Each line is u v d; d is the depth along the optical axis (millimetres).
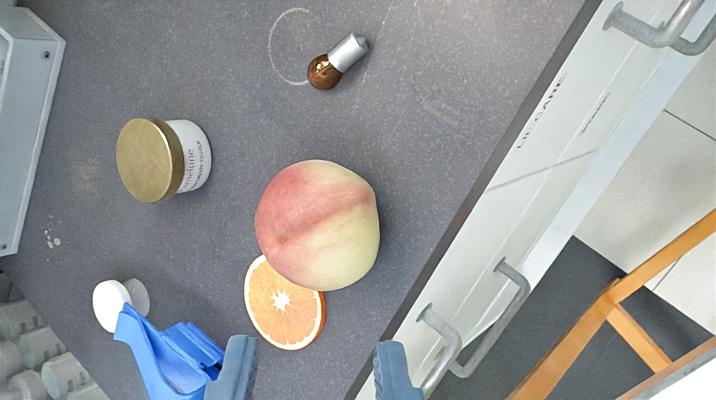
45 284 683
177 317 571
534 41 358
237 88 486
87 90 588
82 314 654
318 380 490
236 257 517
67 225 642
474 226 470
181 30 508
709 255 1157
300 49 447
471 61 380
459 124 391
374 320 451
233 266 520
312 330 477
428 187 410
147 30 530
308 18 439
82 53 583
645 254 1217
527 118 393
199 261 542
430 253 417
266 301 498
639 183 1202
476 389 1467
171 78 524
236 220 510
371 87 421
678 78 1050
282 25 453
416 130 408
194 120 517
